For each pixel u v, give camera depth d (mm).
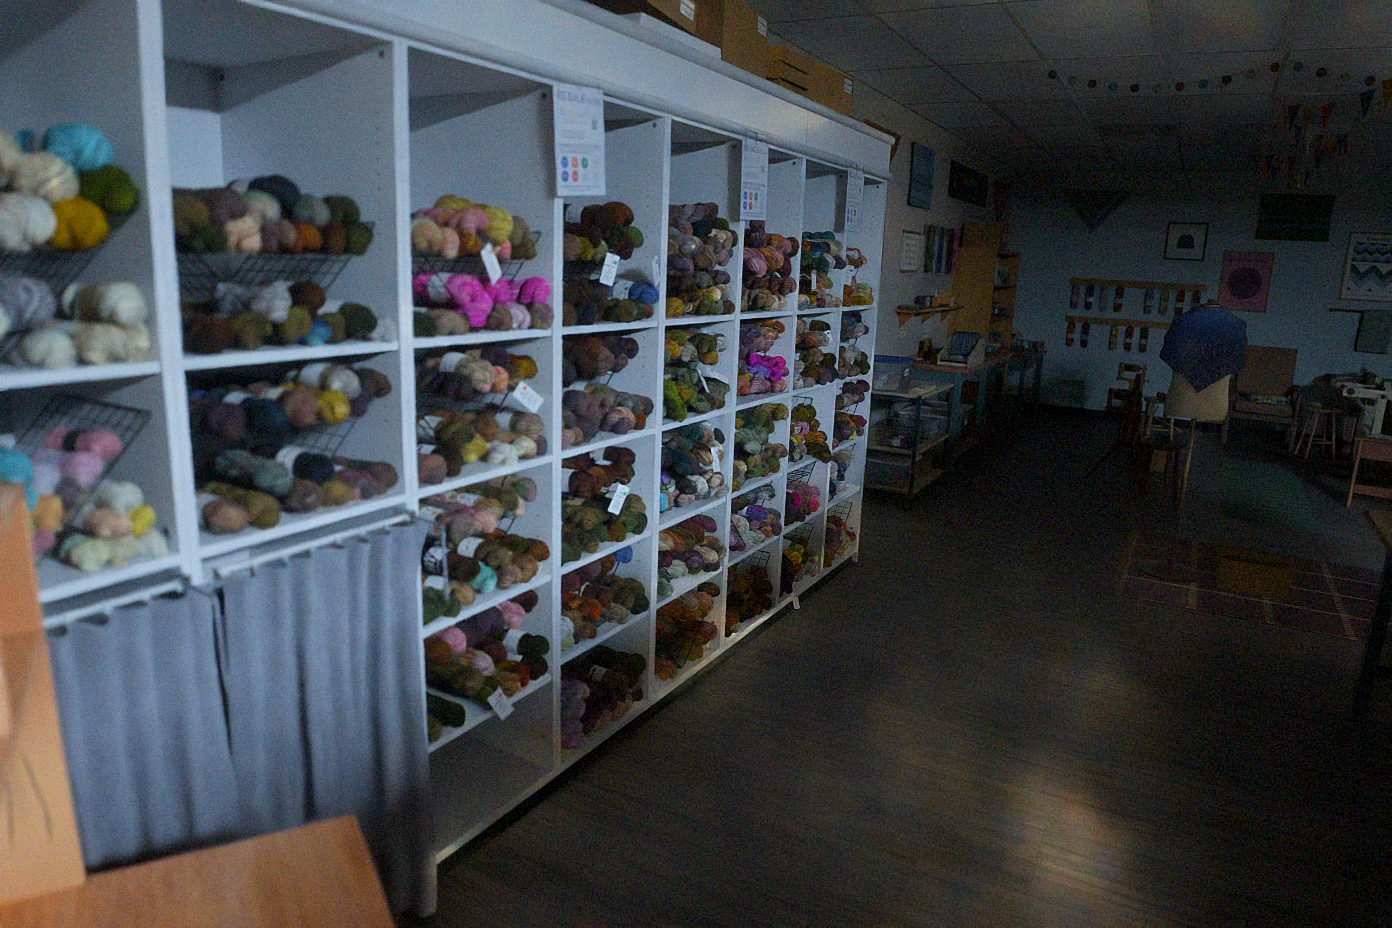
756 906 2305
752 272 3667
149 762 1530
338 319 1838
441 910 2243
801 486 4321
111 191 1400
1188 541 5646
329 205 1800
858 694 3492
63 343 1372
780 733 3181
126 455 1628
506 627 2720
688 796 2783
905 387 6392
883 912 2295
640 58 2578
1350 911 2299
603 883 2372
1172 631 4198
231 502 1717
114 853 1503
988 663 3802
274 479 1770
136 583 1695
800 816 2699
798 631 4077
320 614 1832
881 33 4595
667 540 3160
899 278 7148
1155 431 9737
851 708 3379
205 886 1231
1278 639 4129
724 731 3183
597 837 2565
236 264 2221
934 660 3817
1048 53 4814
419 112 2533
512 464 2349
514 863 2437
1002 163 9823
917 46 4831
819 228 4234
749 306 3743
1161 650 3978
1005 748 3120
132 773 1533
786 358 3855
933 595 4581
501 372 2315
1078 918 2281
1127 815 2735
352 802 1936
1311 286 9139
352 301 2025
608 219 2619
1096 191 10009
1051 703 3458
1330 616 4421
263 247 1681
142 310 1483
